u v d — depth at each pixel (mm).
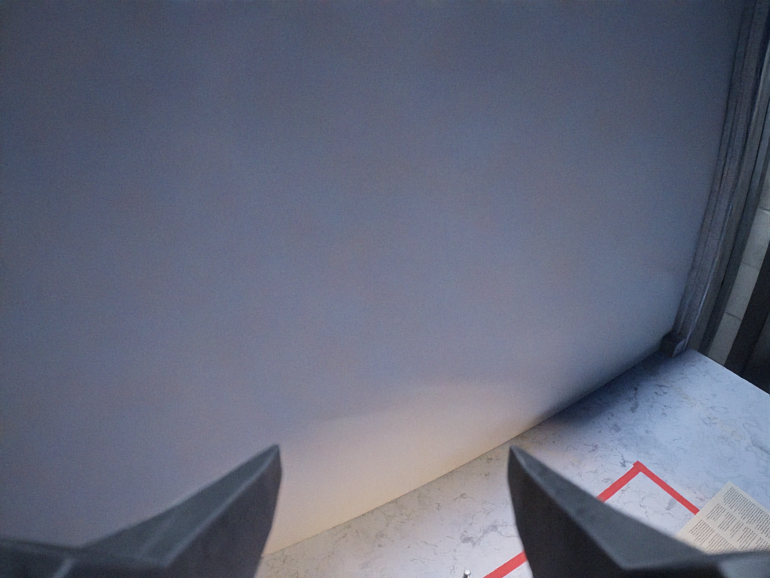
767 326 1654
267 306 390
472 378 578
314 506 533
